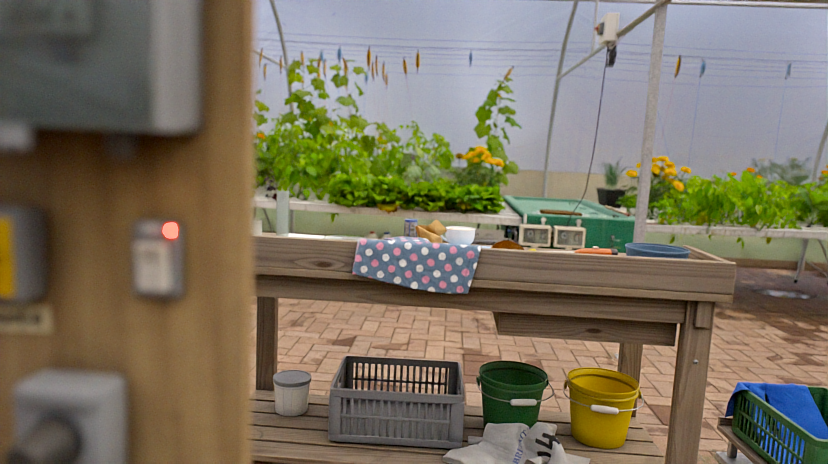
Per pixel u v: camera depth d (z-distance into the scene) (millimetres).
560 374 3225
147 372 489
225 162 462
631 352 2044
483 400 1899
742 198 5070
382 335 3754
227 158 462
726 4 4789
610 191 6002
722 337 4066
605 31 4029
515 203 5527
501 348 3611
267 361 2137
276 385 1940
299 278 1584
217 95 456
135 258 469
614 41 4062
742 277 6316
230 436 491
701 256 1626
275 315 2119
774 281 6173
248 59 452
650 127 3330
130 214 473
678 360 1557
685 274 1476
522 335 1609
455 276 1505
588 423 1825
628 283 1488
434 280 1509
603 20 4099
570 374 1935
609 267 1487
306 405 1977
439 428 1767
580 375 1981
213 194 466
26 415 461
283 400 1937
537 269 1499
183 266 475
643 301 1531
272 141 6384
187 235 472
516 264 1501
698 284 1477
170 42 400
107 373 491
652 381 3187
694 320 1511
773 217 4526
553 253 1492
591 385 1983
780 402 1964
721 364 3512
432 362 2041
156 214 471
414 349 3523
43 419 460
